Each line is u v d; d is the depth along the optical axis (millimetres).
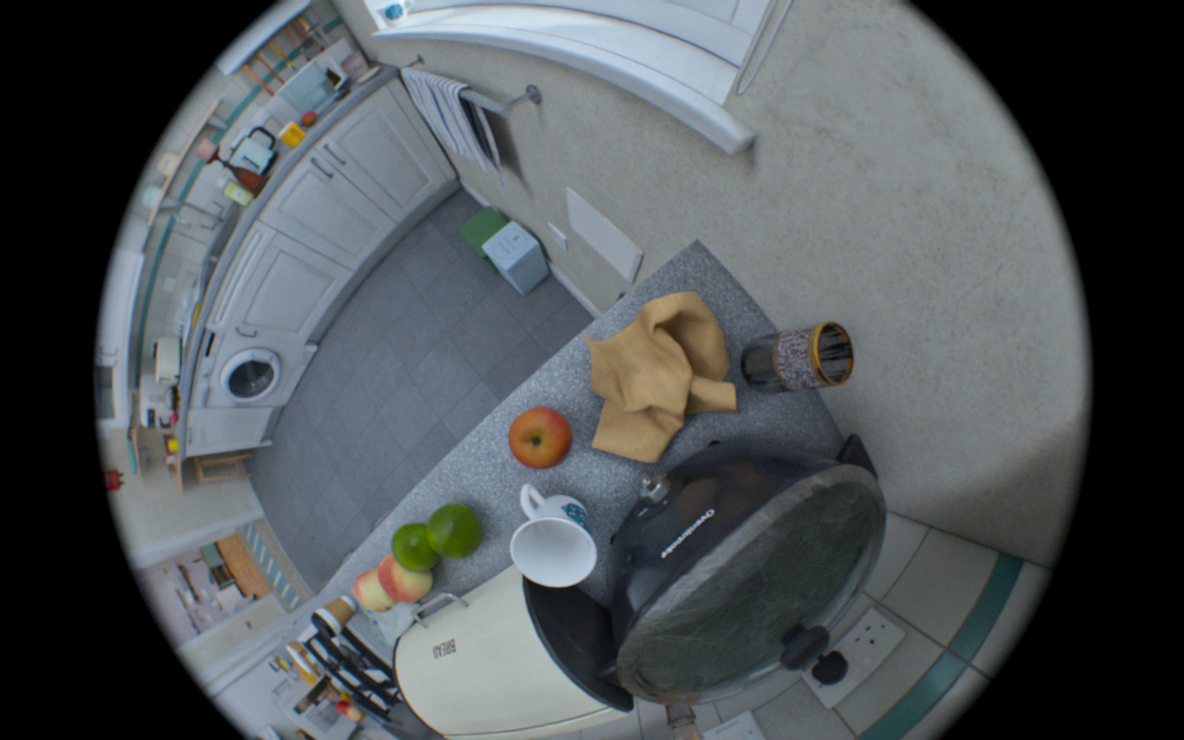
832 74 53
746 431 332
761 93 110
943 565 113
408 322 1245
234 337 580
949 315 94
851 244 155
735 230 272
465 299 1252
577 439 330
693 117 155
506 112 280
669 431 306
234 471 1038
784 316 307
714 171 224
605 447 318
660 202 339
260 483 1185
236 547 1121
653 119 215
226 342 539
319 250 801
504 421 330
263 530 1163
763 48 70
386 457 1219
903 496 235
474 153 474
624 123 248
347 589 313
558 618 235
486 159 558
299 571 1161
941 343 113
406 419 1228
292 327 929
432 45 229
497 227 1063
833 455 332
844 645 161
